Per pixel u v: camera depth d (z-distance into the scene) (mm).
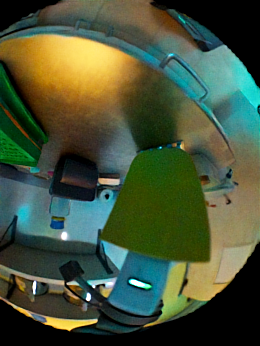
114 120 127
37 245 371
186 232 57
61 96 96
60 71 70
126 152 198
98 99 100
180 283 499
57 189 203
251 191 305
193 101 80
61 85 84
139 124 128
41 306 139
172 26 209
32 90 85
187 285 447
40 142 164
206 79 476
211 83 483
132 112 111
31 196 451
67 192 215
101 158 233
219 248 407
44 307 141
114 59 61
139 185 119
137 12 179
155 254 55
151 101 94
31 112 116
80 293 207
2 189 396
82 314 165
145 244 64
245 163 395
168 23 197
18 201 414
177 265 562
